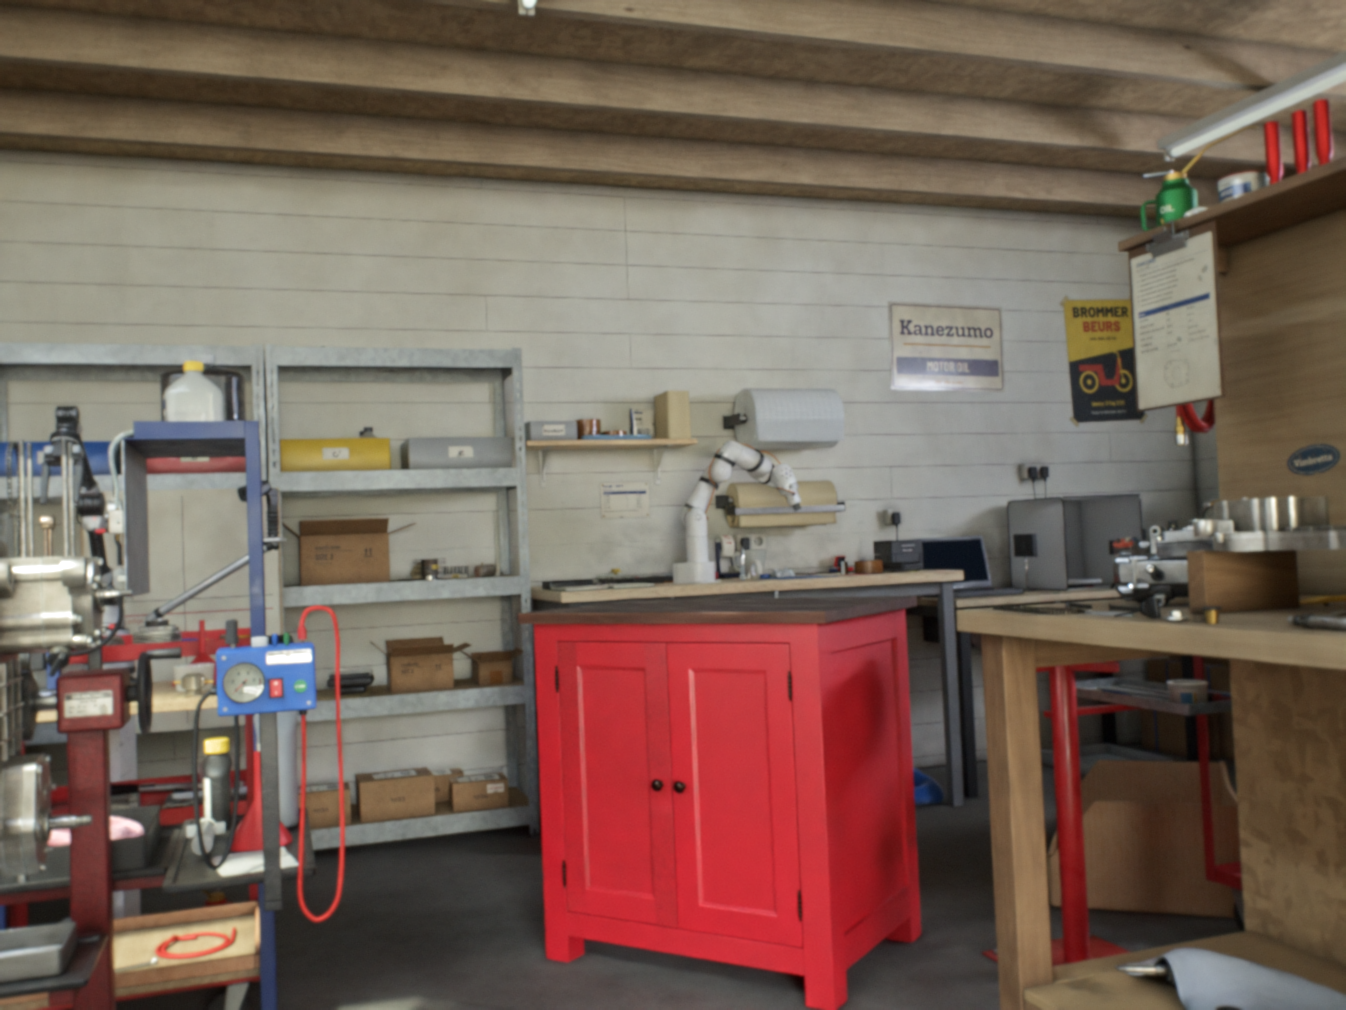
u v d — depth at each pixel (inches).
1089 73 140.82
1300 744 88.65
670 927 111.57
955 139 162.41
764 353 202.07
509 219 188.89
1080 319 223.37
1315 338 86.39
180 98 150.78
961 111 161.12
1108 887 126.58
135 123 149.70
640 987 110.12
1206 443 227.28
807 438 192.04
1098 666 109.41
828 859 103.28
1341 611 69.95
